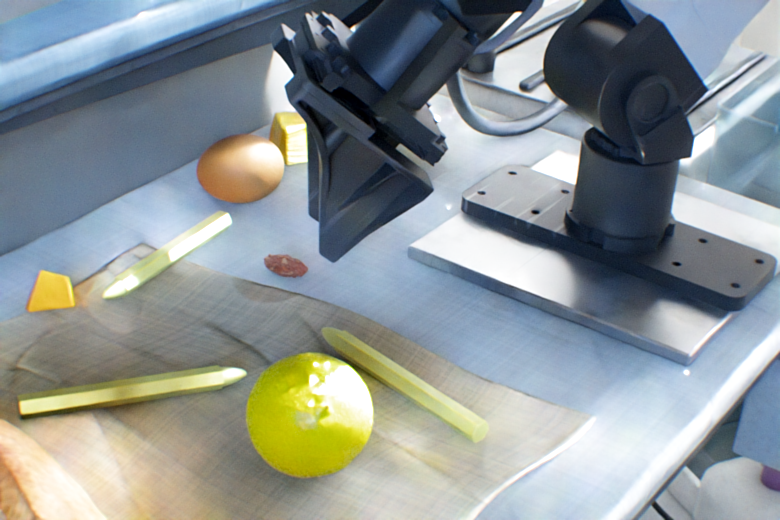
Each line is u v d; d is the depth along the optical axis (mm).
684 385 835
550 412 801
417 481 741
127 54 865
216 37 935
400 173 854
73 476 720
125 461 734
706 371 850
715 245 945
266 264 903
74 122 993
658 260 921
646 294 903
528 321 884
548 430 787
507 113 1196
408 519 713
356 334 856
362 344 826
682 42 866
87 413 767
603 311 882
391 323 871
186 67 952
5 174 952
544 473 755
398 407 796
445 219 990
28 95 810
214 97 1117
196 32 913
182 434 759
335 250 878
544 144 1107
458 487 738
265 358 827
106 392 767
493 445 771
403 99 829
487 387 818
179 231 948
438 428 782
